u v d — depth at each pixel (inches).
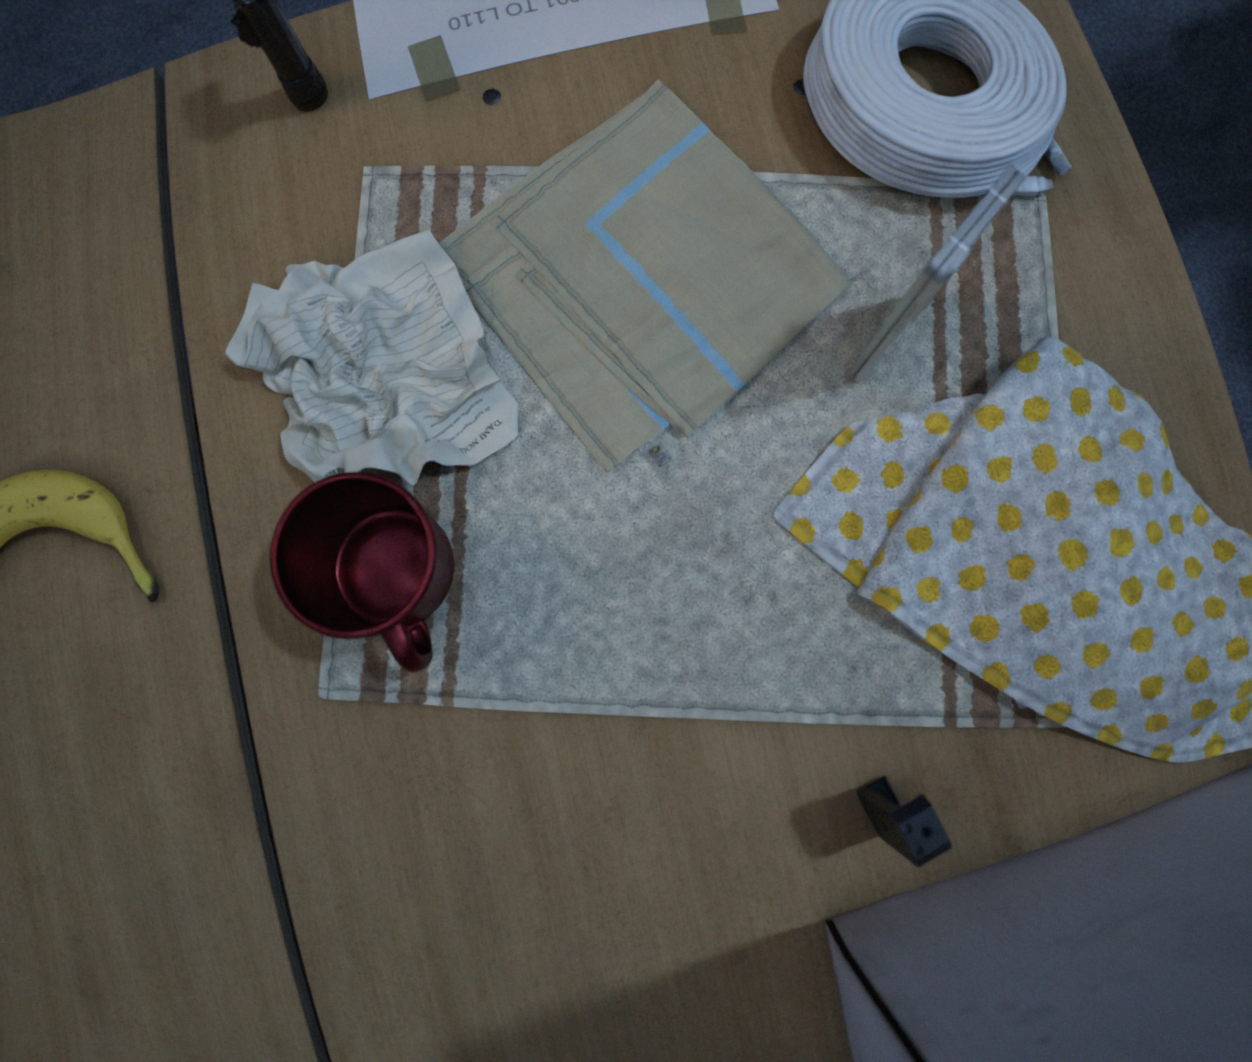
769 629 20.88
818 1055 19.80
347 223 22.48
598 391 21.59
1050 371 19.92
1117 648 19.29
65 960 20.25
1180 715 19.43
